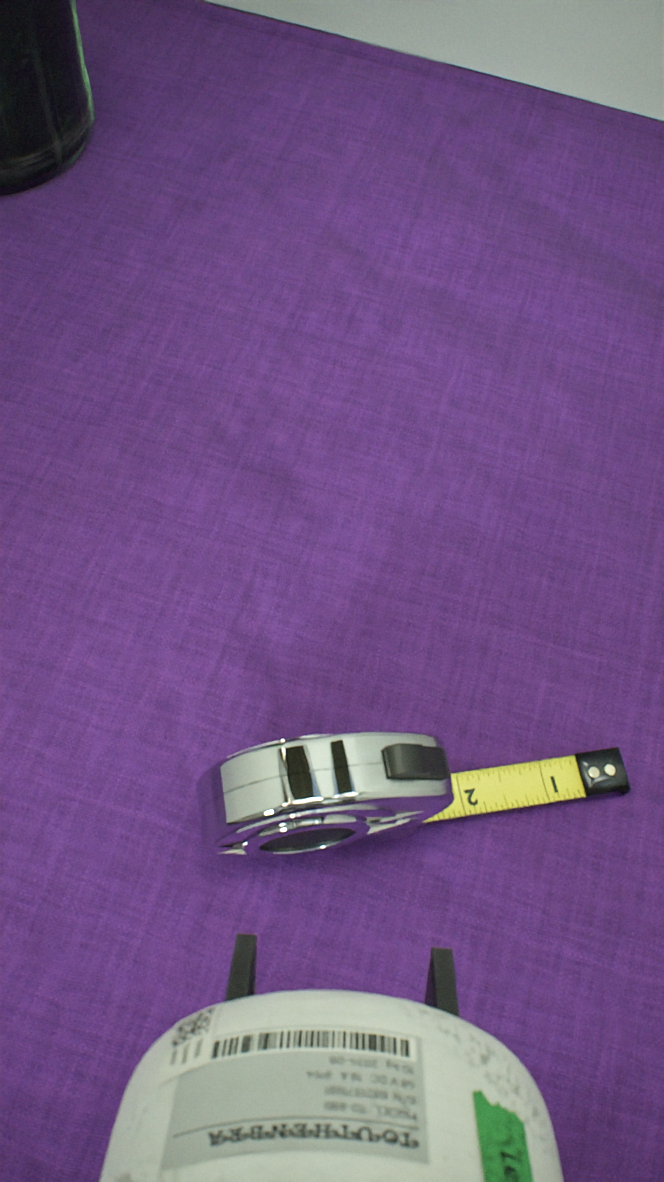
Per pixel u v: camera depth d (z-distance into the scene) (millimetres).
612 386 362
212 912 266
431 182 404
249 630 305
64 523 317
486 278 382
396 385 354
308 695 297
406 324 368
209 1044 155
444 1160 136
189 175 395
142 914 264
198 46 433
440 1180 133
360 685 300
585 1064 256
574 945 269
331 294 372
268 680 298
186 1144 139
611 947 270
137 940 261
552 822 285
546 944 269
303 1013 158
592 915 274
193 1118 143
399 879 274
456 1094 147
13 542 313
